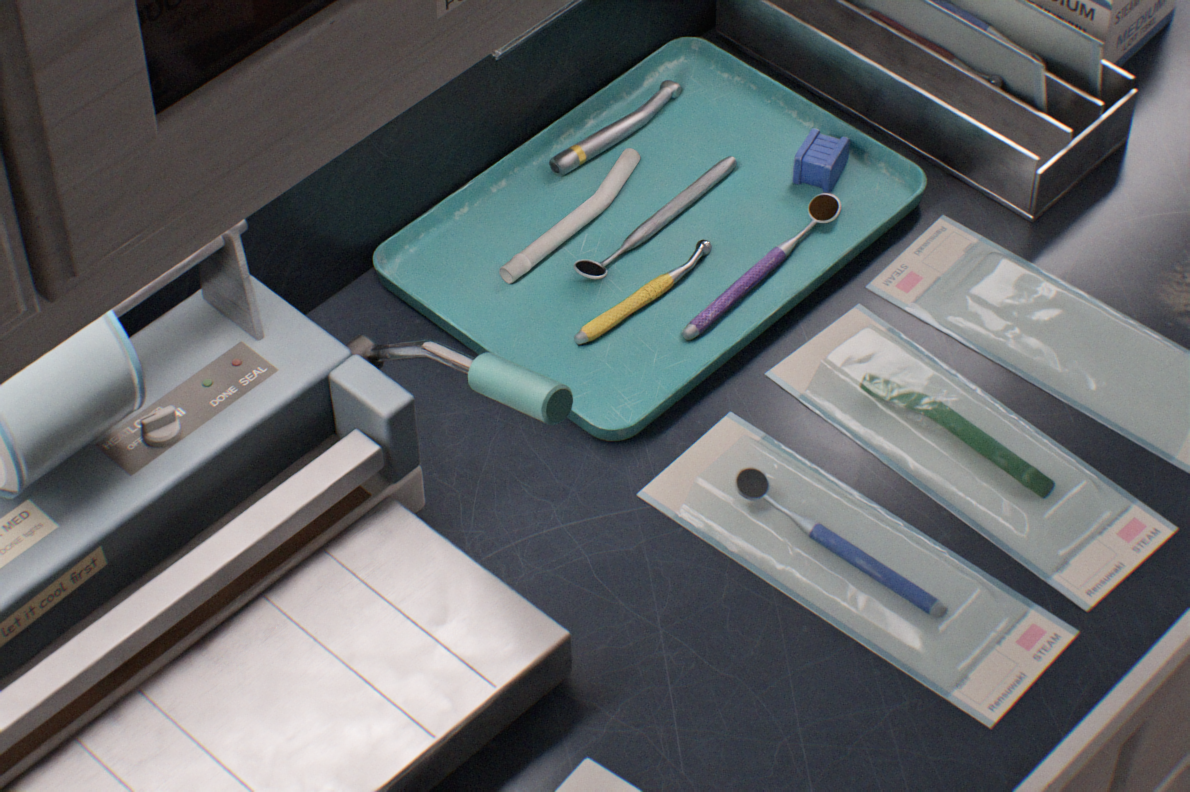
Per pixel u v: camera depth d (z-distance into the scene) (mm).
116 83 1040
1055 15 1899
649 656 1536
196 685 1465
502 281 1765
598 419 1672
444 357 1507
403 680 1467
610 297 1752
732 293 1738
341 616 1501
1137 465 1637
